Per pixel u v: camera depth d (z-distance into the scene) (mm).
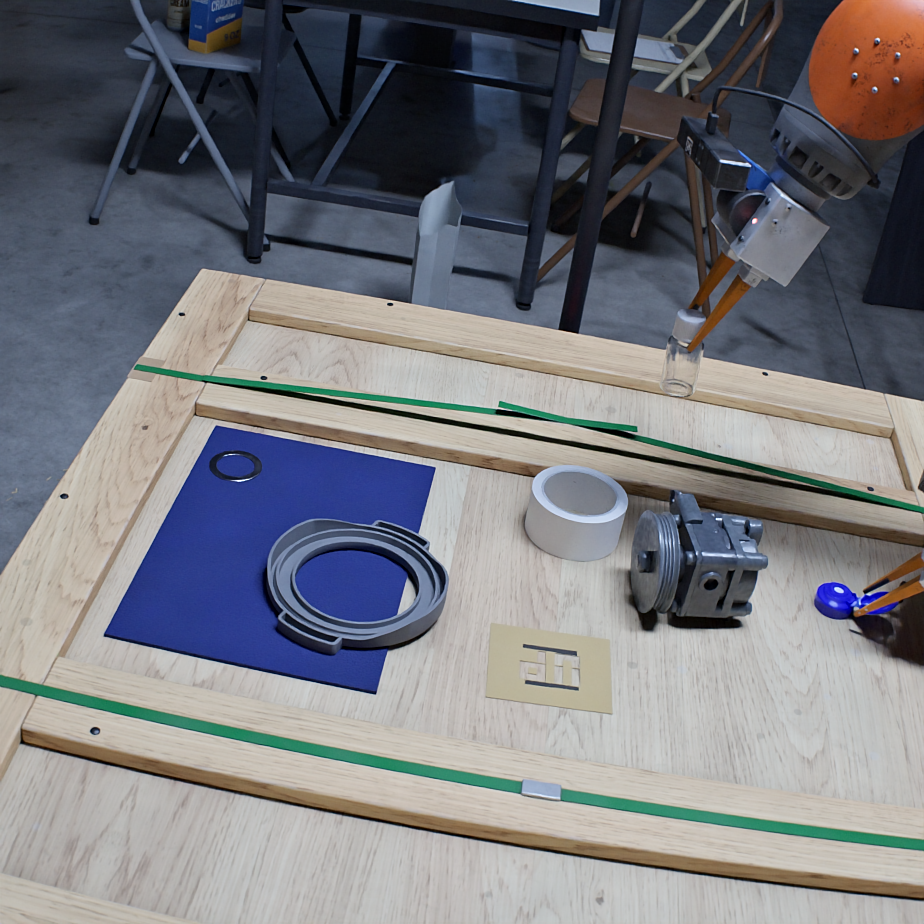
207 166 3531
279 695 1083
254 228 2999
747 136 4470
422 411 1459
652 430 1532
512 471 1412
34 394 2457
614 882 961
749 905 955
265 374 1480
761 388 1621
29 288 2812
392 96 4254
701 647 1211
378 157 3751
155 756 980
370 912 908
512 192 3659
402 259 3181
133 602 1147
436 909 919
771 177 1118
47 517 1206
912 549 1398
